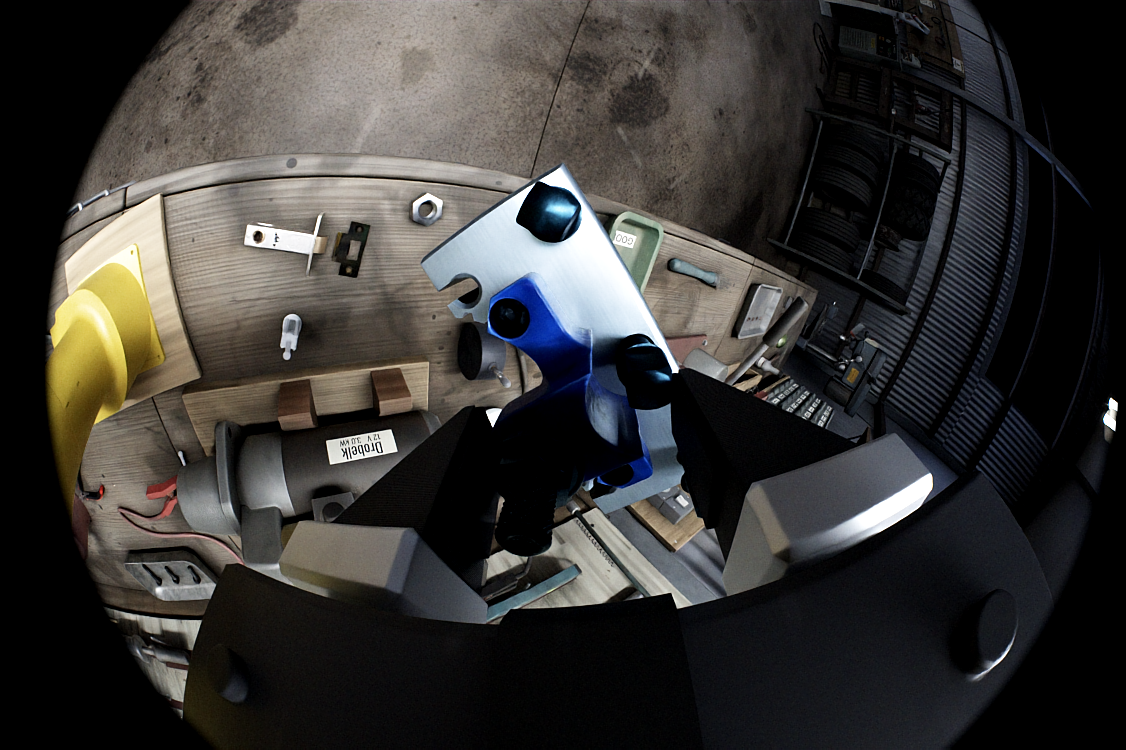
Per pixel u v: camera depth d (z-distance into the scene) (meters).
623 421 0.078
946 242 1.889
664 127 1.470
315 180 0.207
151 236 0.091
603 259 0.077
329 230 0.242
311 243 0.222
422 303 0.351
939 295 2.144
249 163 0.151
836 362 1.892
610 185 1.499
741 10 1.154
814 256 2.608
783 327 0.499
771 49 1.500
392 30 0.568
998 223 1.236
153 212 0.082
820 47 1.785
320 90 0.563
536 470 0.056
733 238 2.471
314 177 0.206
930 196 1.639
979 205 1.409
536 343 0.074
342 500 0.221
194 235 0.138
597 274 0.078
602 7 0.871
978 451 1.736
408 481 0.051
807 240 2.618
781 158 2.338
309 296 0.259
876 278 2.211
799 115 2.175
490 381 0.478
